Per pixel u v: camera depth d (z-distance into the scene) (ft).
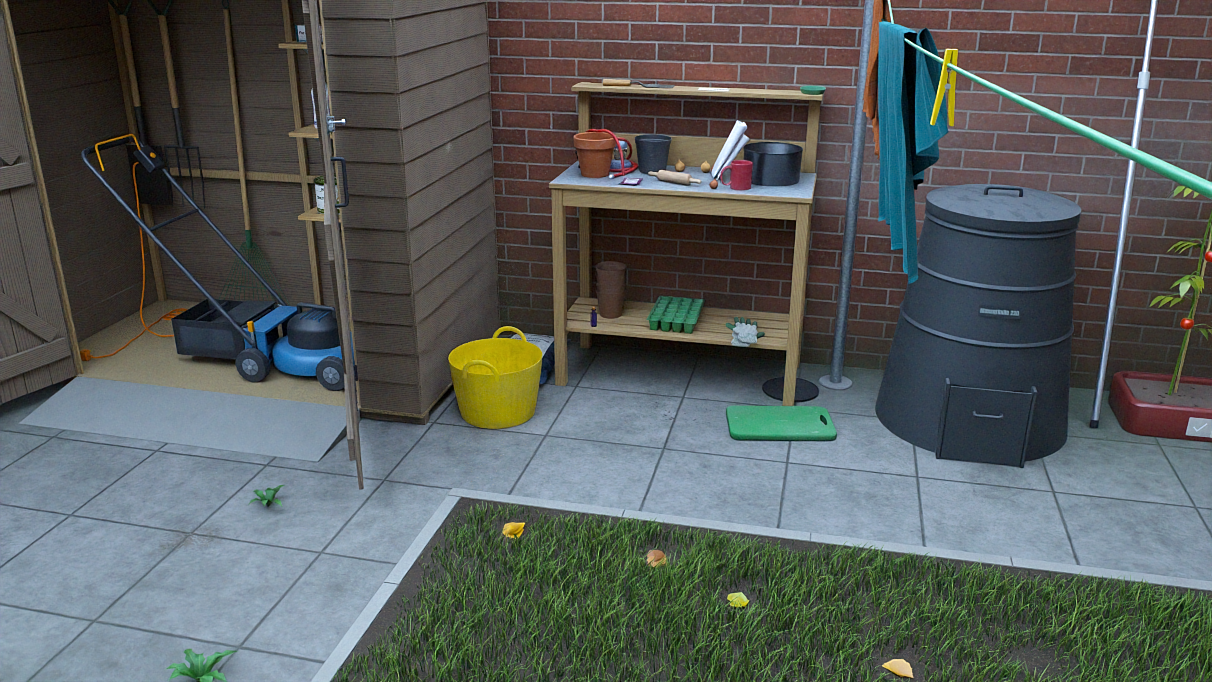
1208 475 11.437
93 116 14.454
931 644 8.680
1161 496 11.007
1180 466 11.633
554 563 9.611
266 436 12.148
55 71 13.670
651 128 13.688
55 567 9.705
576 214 14.394
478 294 14.098
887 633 8.799
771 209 12.134
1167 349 13.196
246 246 15.609
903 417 12.222
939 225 11.558
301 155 14.701
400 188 11.393
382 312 12.049
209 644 8.670
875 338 14.061
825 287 13.954
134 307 15.726
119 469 11.501
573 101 13.796
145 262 15.871
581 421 12.690
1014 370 11.422
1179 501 10.908
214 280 15.973
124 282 15.442
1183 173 1.035
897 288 13.727
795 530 10.381
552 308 15.031
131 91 15.035
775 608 8.963
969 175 12.963
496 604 9.014
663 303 13.927
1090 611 8.911
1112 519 10.573
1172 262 12.781
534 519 10.534
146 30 14.632
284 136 14.754
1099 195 12.687
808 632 8.706
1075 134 12.488
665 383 13.769
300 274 15.573
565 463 11.683
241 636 8.773
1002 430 11.489
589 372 14.106
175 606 9.158
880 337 14.039
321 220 14.071
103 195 14.805
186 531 10.314
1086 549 10.054
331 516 10.599
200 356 14.134
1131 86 12.141
